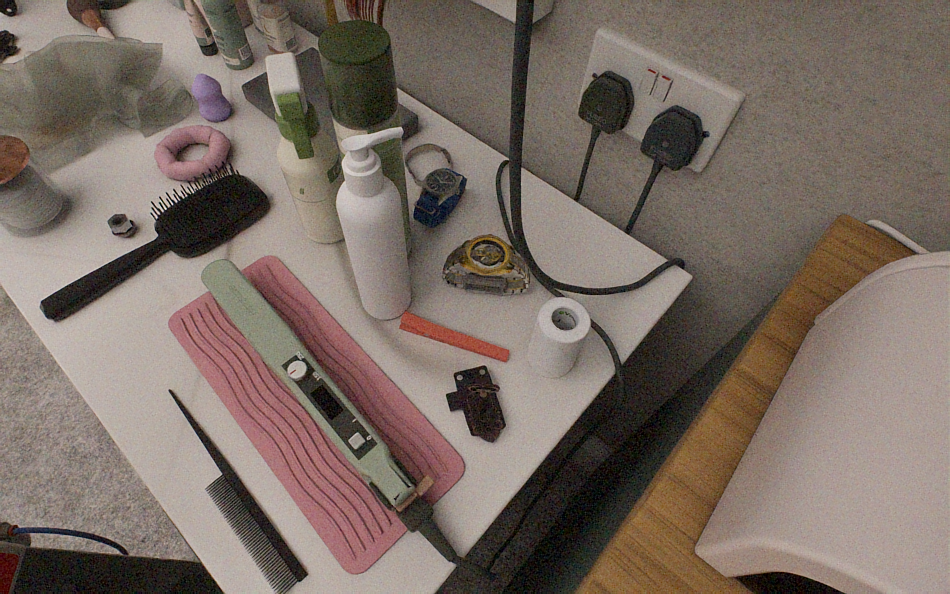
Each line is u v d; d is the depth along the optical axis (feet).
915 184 1.238
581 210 1.923
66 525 3.614
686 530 0.920
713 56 1.376
